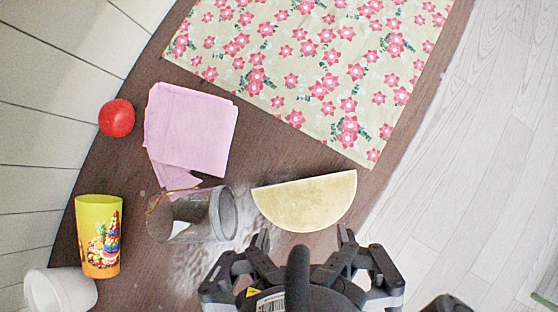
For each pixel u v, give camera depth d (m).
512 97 1.099
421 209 1.152
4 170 0.299
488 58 1.133
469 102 1.142
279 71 0.403
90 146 0.456
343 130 0.381
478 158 1.117
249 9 0.421
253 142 0.403
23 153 0.323
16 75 0.260
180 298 0.406
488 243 1.076
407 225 1.158
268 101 0.403
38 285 0.377
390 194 1.182
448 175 1.140
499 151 1.098
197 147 0.400
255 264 0.195
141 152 0.436
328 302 0.125
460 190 1.124
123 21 0.376
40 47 0.273
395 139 0.369
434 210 1.140
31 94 0.295
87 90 0.388
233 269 0.217
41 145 0.350
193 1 0.443
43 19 0.256
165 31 0.447
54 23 0.273
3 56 0.230
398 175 1.182
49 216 0.426
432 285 1.111
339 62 0.389
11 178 0.316
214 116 0.397
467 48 1.157
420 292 1.118
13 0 0.204
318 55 0.395
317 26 0.399
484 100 1.128
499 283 1.043
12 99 0.270
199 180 0.411
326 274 0.169
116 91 0.449
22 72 0.266
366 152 0.374
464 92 1.149
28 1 0.223
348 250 0.207
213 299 0.172
